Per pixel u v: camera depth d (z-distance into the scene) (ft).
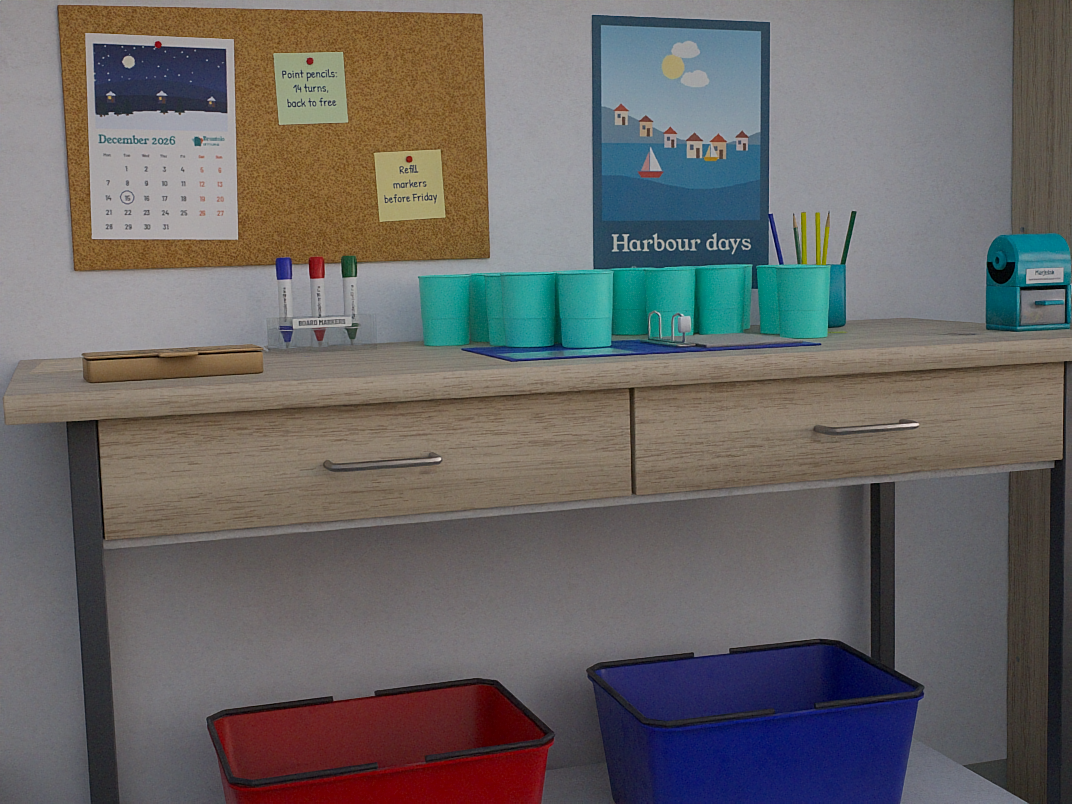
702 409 5.747
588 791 7.139
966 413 6.118
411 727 6.746
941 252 7.982
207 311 6.818
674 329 6.807
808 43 7.615
